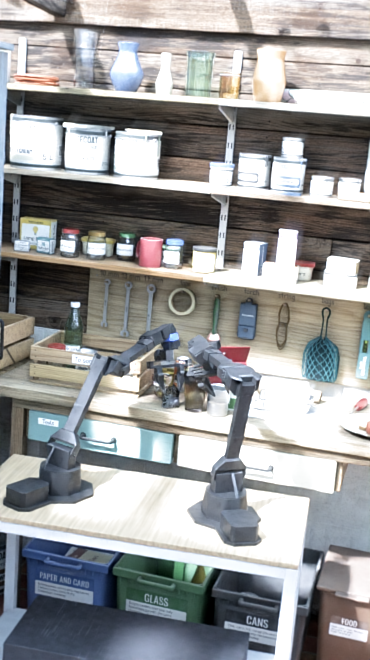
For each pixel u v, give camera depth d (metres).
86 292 3.601
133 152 3.210
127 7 3.315
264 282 3.173
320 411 3.160
